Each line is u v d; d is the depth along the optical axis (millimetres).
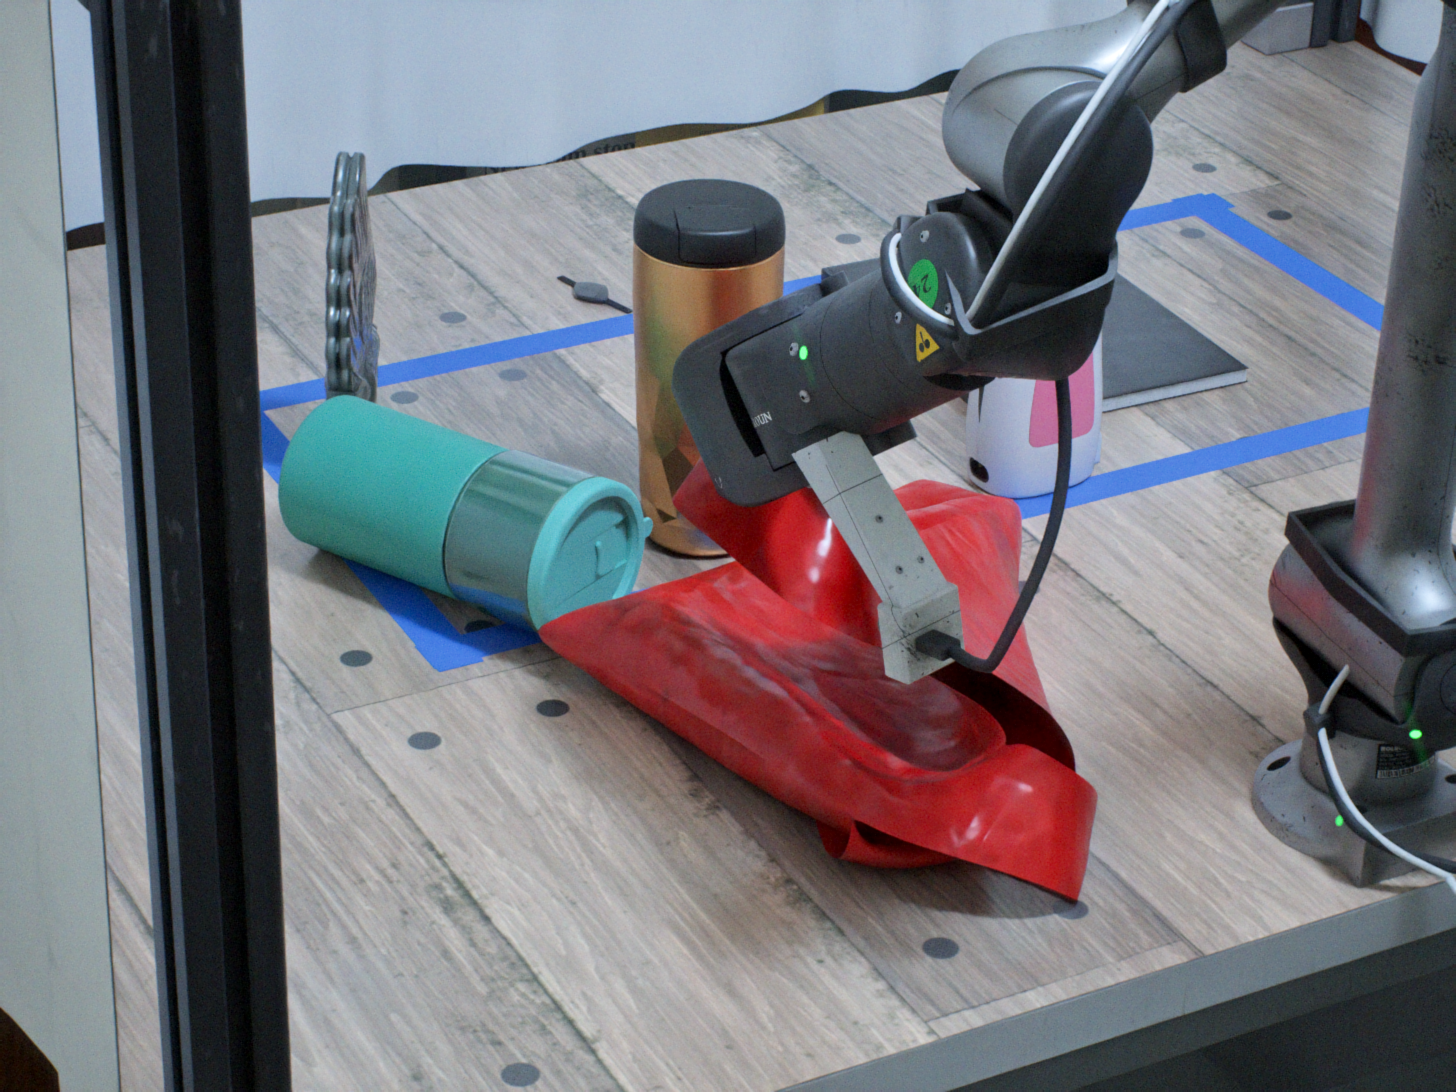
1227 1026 1631
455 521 1786
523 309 2162
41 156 1151
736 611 1790
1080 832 1616
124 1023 1521
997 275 1395
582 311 2161
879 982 1561
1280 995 1639
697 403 1615
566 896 1613
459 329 2135
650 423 1863
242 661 1261
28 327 1209
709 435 1618
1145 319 2148
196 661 1252
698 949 1579
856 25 2472
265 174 2291
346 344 1907
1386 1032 2242
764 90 2429
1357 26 2956
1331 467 2005
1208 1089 2222
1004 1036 1545
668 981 1558
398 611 1835
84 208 2249
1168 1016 1592
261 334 2122
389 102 2323
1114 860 1650
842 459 1535
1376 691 1606
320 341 2115
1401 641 1580
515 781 1696
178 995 1331
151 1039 1511
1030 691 1695
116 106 1167
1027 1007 1547
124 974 1552
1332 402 2078
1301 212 2323
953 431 2033
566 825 1664
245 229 1182
